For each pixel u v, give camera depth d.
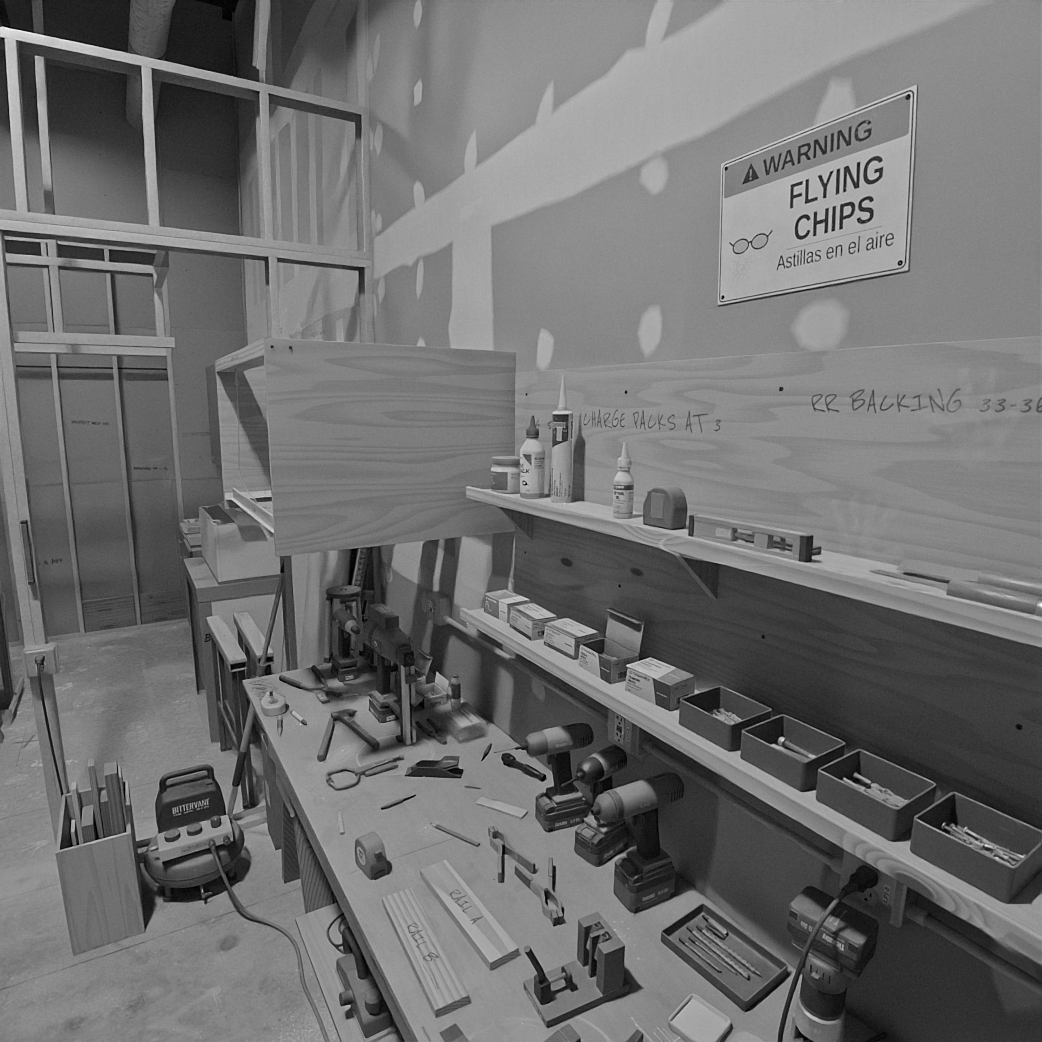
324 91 3.116
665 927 1.252
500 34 1.761
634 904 1.316
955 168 0.851
